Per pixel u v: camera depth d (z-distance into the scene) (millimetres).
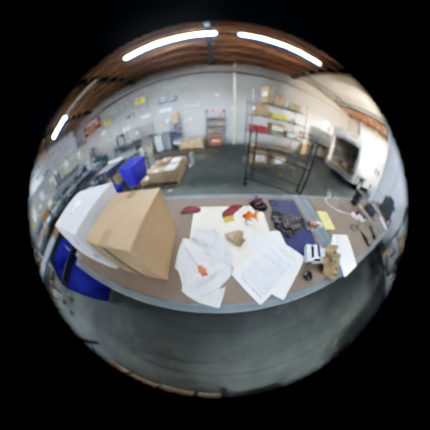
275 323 771
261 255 553
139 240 303
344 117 2730
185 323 828
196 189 2500
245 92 3503
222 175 2920
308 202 846
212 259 548
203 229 679
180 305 382
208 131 5007
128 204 388
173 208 812
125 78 1535
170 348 543
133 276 450
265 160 2892
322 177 3199
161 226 461
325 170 3802
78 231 237
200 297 414
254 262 529
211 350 583
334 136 2763
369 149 1233
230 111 4272
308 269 460
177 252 575
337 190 2642
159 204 451
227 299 409
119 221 324
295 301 918
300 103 3368
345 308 497
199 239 599
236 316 902
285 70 1959
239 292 430
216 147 4854
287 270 478
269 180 2773
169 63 1852
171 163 2651
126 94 2604
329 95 2045
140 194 434
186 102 3848
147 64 1218
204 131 4999
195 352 549
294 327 663
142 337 563
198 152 4379
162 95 3369
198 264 517
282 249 567
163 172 2343
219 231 671
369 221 578
